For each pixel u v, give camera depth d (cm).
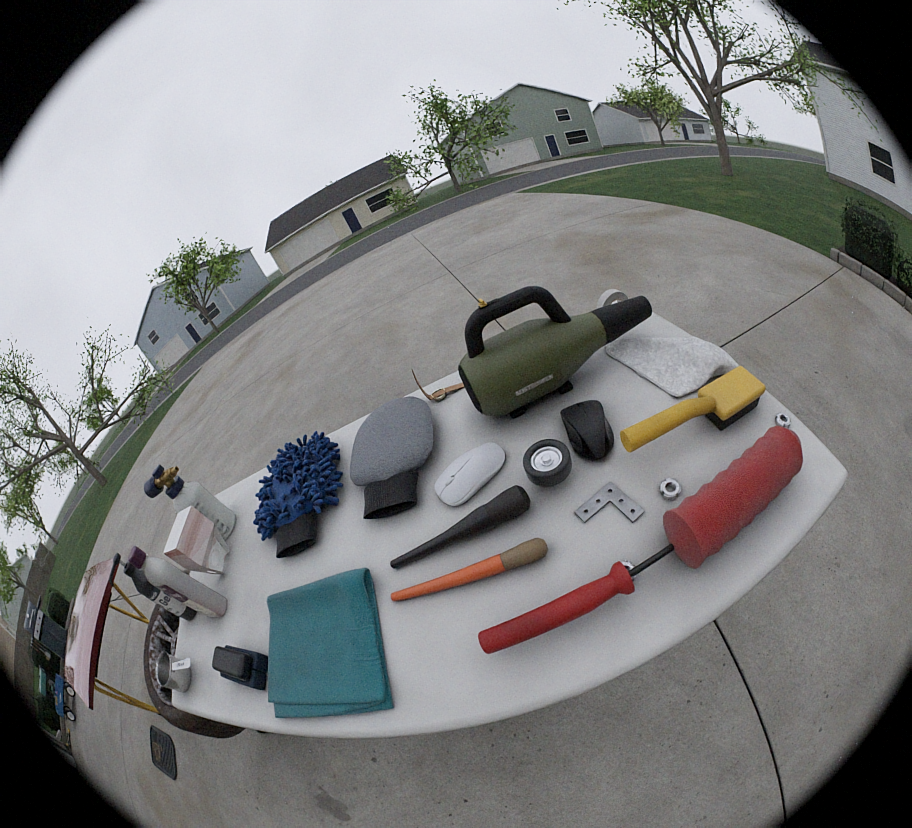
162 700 42.1
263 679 30.8
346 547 45.6
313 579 43.0
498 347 46.2
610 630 25.2
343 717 25.8
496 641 25.3
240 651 33.0
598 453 39.1
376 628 33.9
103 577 70.7
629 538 31.3
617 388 47.7
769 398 33.0
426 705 25.4
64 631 134.5
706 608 21.8
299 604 38.1
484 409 48.5
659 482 34.2
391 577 39.3
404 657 30.5
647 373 46.4
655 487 34.0
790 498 23.3
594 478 38.7
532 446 40.7
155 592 37.3
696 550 22.6
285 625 36.4
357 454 55.0
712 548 22.5
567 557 32.9
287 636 35.0
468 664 27.9
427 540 41.7
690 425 37.3
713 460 32.3
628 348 52.0
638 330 55.6
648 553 29.1
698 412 32.8
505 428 51.3
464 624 31.5
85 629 47.3
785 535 21.3
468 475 44.1
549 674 24.3
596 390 49.2
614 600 27.3
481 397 46.9
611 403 46.1
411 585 37.5
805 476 23.4
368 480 50.1
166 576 34.3
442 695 25.9
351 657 30.7
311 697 27.2
